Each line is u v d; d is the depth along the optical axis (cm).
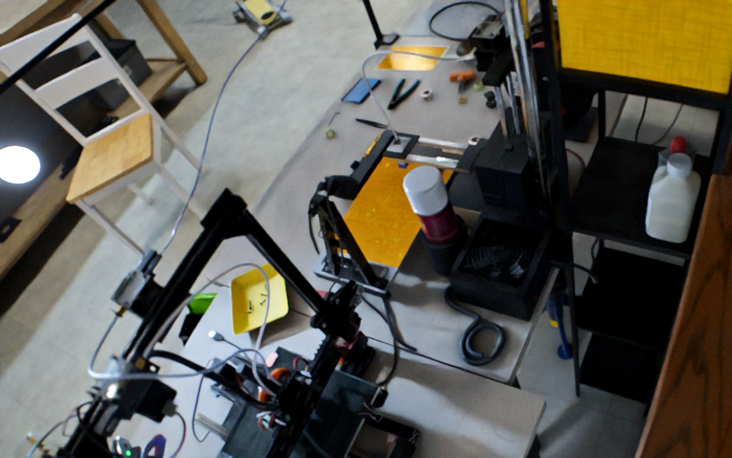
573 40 55.4
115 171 185.3
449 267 94.6
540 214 88.9
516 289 84.7
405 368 90.6
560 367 166.3
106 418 42.7
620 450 150.4
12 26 193.0
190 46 330.6
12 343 215.5
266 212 116.0
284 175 121.4
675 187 71.4
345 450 76.7
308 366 75.7
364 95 130.4
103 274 226.4
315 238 109.1
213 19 346.4
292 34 305.3
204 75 294.1
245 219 59.3
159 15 252.7
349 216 103.6
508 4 54.8
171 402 48.6
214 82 294.6
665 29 49.6
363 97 130.2
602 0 49.5
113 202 253.8
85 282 226.3
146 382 45.7
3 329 221.6
